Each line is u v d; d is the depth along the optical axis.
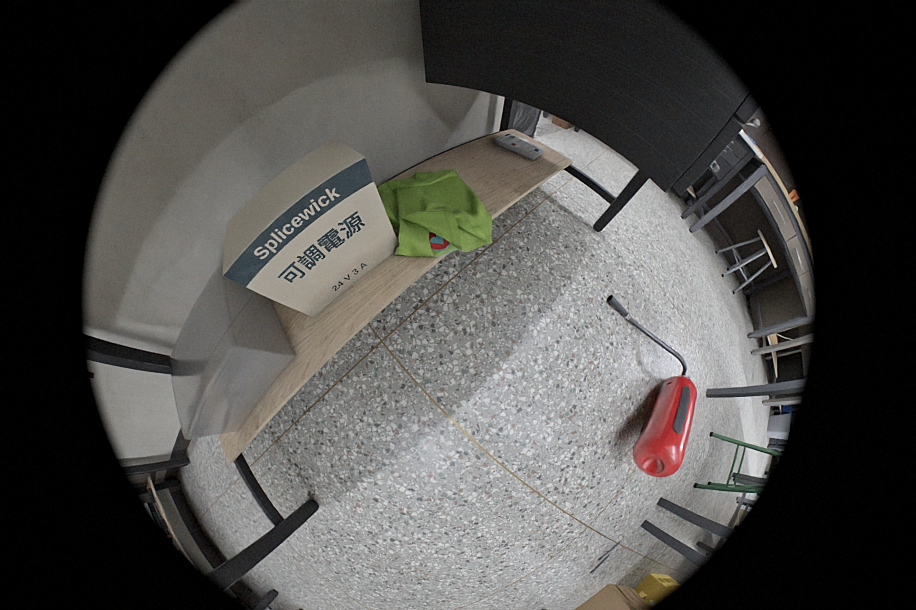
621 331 0.443
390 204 0.373
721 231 0.541
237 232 0.141
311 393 0.404
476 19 0.091
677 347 0.405
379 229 0.270
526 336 0.451
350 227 0.228
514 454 0.353
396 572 0.199
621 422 0.351
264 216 0.143
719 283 0.494
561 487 0.306
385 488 0.323
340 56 0.142
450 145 0.536
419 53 0.213
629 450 0.314
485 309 0.477
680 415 0.202
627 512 0.221
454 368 0.430
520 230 0.561
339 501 0.297
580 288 0.492
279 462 0.319
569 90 0.129
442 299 0.488
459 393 0.411
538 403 0.394
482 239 0.360
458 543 0.257
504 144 0.461
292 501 0.272
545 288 0.493
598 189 0.458
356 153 0.168
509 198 0.386
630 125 0.108
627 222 0.597
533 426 0.375
